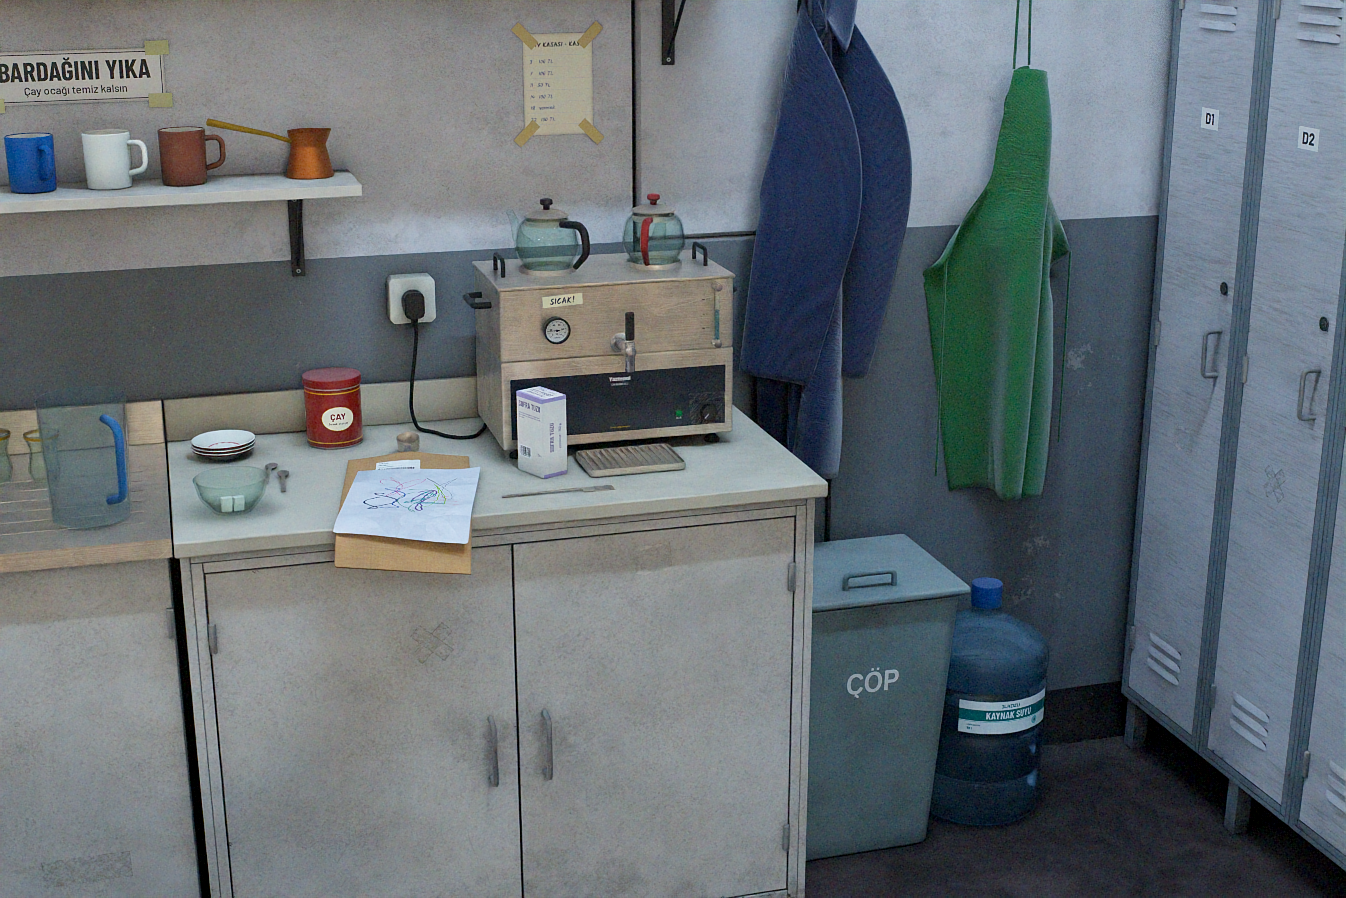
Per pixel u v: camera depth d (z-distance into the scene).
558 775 3.024
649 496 2.916
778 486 2.967
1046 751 3.960
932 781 3.531
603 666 2.990
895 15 3.394
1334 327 3.130
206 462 3.095
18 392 3.127
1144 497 3.808
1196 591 3.638
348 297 3.248
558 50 3.229
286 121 3.128
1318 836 3.293
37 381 3.131
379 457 3.087
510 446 3.085
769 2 3.317
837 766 3.443
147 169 3.084
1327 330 3.459
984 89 3.490
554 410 2.984
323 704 2.866
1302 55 3.150
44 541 2.705
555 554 2.908
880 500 3.682
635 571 2.958
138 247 3.117
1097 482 3.822
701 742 3.086
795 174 3.318
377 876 2.981
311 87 3.124
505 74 3.215
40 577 2.696
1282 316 3.277
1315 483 3.222
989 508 3.763
